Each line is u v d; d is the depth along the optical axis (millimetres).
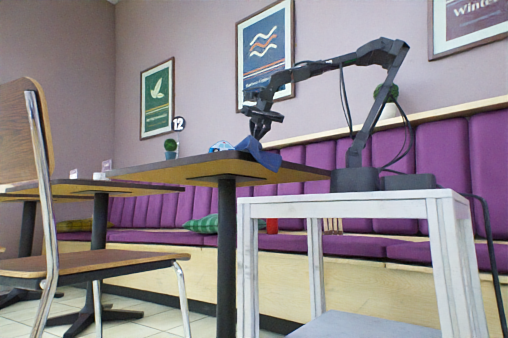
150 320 1970
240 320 874
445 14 1852
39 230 3350
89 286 1994
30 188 1817
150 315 2068
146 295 2417
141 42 3749
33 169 735
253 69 2660
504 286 1139
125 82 3901
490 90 1710
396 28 2010
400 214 698
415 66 1923
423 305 1265
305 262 1571
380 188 972
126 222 3305
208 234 2118
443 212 659
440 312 650
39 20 3545
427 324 1255
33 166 734
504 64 1692
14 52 3360
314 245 1249
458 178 1603
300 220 2083
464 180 1595
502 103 1541
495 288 817
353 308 1417
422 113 1710
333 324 1002
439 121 1722
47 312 687
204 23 3106
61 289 3006
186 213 2763
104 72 3956
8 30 3352
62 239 3137
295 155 2194
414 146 1773
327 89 2245
